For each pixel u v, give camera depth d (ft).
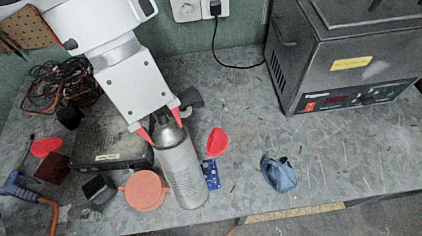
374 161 2.004
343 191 1.887
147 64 0.897
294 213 3.815
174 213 1.872
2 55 2.517
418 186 1.875
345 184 1.916
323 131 2.182
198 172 1.310
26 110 2.418
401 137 2.106
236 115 2.331
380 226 4.121
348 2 1.499
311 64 1.566
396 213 4.217
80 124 2.125
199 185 1.335
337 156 2.046
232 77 2.599
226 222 4.299
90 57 0.839
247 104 2.394
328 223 4.194
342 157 2.039
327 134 2.163
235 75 2.612
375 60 1.622
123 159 1.917
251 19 2.551
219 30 2.621
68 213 1.919
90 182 1.828
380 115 2.238
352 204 3.606
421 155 2.008
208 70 2.676
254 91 2.478
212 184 1.954
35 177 2.103
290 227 4.194
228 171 2.030
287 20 1.839
